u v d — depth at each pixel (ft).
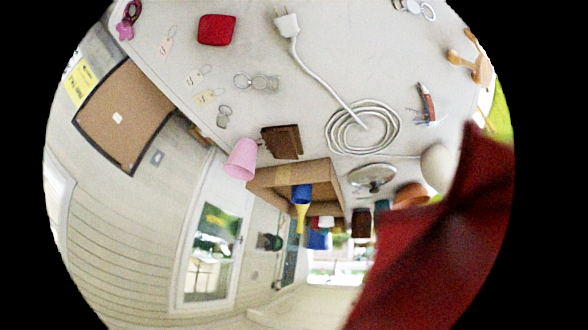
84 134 1.104
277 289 7.202
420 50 0.319
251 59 0.627
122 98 2.026
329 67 0.608
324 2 0.312
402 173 1.272
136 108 2.498
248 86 0.767
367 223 2.158
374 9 0.261
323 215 2.195
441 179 0.685
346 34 0.430
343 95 0.735
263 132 1.032
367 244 11.925
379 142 0.986
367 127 0.895
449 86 0.362
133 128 2.528
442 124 0.613
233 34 0.497
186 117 4.296
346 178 1.550
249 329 3.689
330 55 0.549
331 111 0.854
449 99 0.430
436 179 0.732
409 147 0.935
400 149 0.986
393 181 1.446
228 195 5.874
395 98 0.639
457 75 0.256
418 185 1.275
